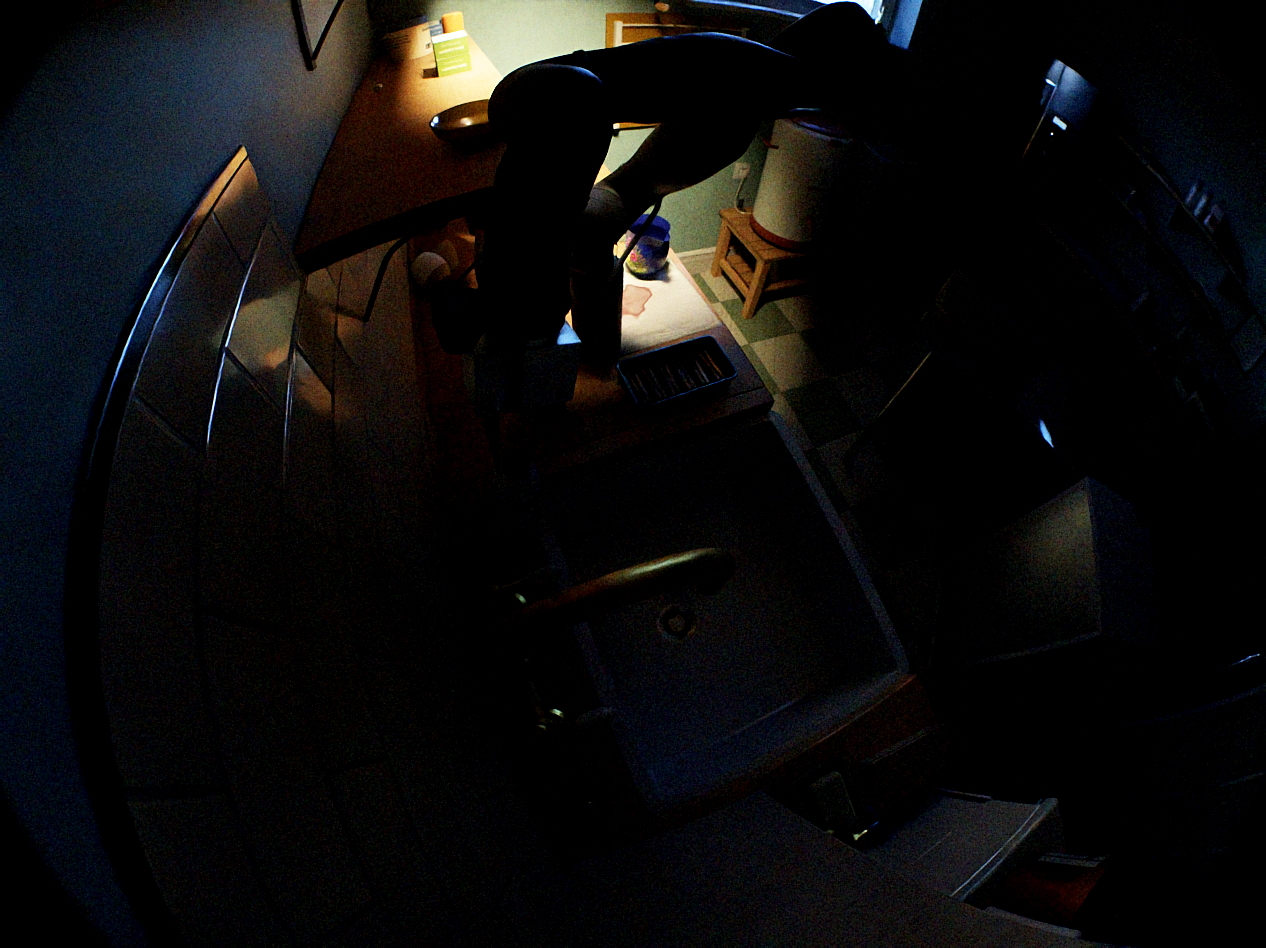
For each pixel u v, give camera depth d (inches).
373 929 4.00
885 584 61.37
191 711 3.50
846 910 7.10
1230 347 29.11
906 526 65.97
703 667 32.65
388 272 26.64
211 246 6.46
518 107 8.00
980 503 54.12
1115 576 27.62
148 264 4.43
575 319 29.60
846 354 82.50
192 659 4.02
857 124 65.47
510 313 12.57
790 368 79.63
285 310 10.54
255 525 7.14
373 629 11.22
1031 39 41.15
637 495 36.04
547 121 8.17
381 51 31.29
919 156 75.92
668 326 35.05
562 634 24.14
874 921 6.01
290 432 9.78
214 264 6.64
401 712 10.60
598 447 29.75
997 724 49.44
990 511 53.45
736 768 22.15
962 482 54.51
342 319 15.86
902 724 21.71
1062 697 49.91
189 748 3.08
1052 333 73.06
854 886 8.08
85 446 2.88
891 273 97.79
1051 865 7.31
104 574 2.73
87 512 2.61
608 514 37.20
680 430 30.67
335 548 10.69
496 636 10.42
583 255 24.08
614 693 24.17
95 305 3.04
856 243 75.93
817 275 84.45
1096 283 55.58
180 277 5.33
